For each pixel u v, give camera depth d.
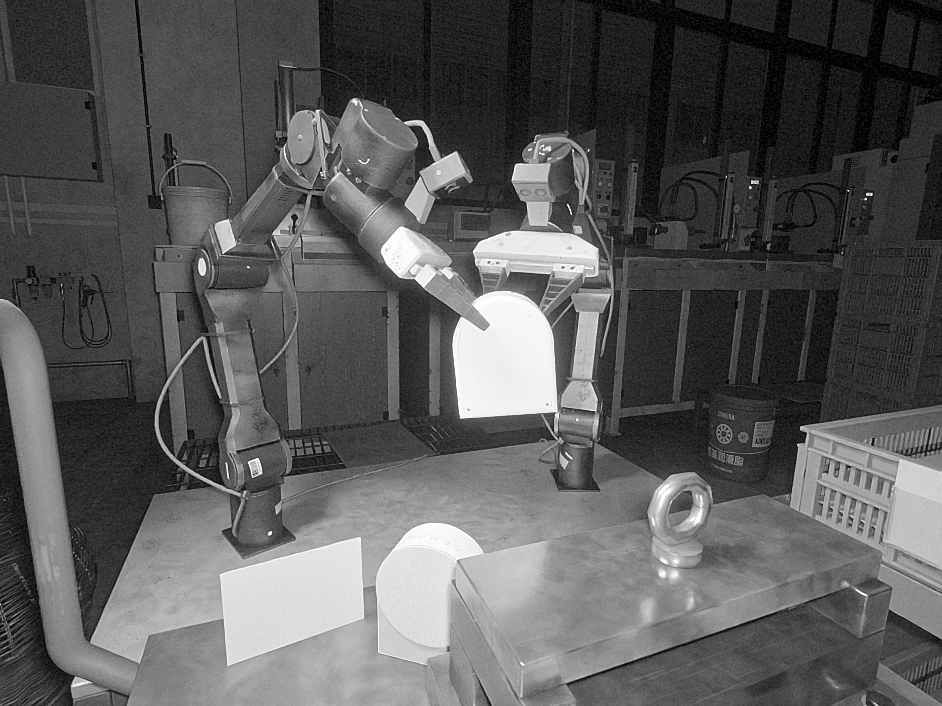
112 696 0.517
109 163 3.220
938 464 0.799
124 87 3.029
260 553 0.727
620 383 2.894
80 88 3.137
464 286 0.536
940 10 5.861
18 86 2.895
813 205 3.698
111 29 2.958
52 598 0.428
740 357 3.369
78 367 3.353
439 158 0.484
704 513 0.357
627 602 0.310
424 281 0.453
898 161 4.315
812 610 0.392
